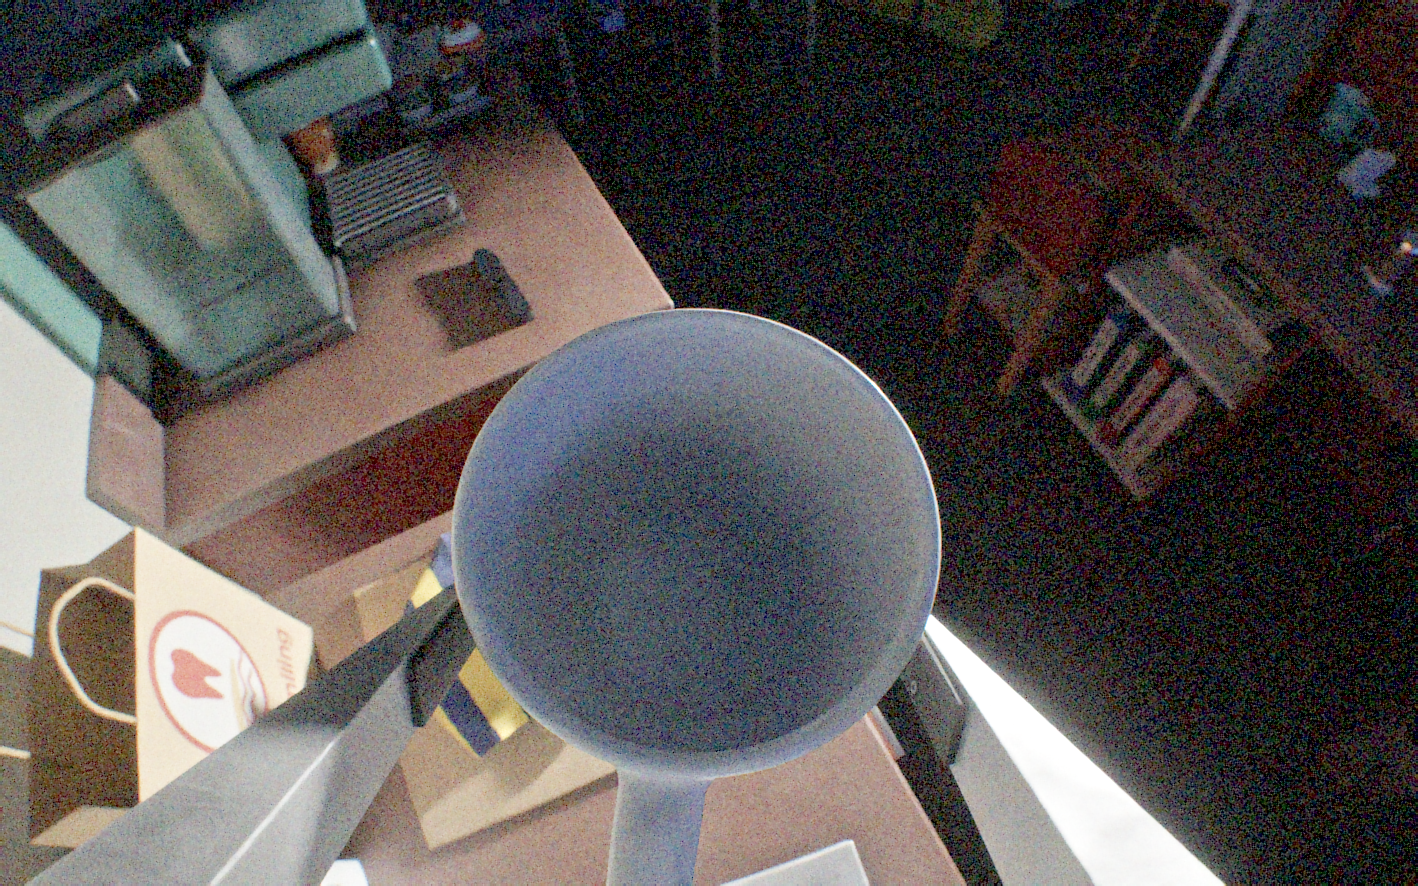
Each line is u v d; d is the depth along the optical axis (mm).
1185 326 1126
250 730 74
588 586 200
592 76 2291
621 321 135
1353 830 1016
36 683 286
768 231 1963
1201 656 1252
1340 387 1241
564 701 120
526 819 422
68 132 418
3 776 289
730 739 135
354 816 79
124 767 326
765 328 135
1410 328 760
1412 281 808
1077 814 69
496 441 125
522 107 847
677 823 102
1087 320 1361
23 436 419
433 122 805
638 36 2329
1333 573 1129
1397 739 890
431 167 722
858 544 155
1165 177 940
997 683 101
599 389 147
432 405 604
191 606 353
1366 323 769
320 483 623
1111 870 60
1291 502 1407
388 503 698
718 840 410
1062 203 1160
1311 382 1311
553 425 145
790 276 1864
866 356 1709
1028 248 1303
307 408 613
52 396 471
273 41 469
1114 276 1197
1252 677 1213
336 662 484
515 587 143
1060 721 1224
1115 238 1138
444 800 426
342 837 76
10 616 346
